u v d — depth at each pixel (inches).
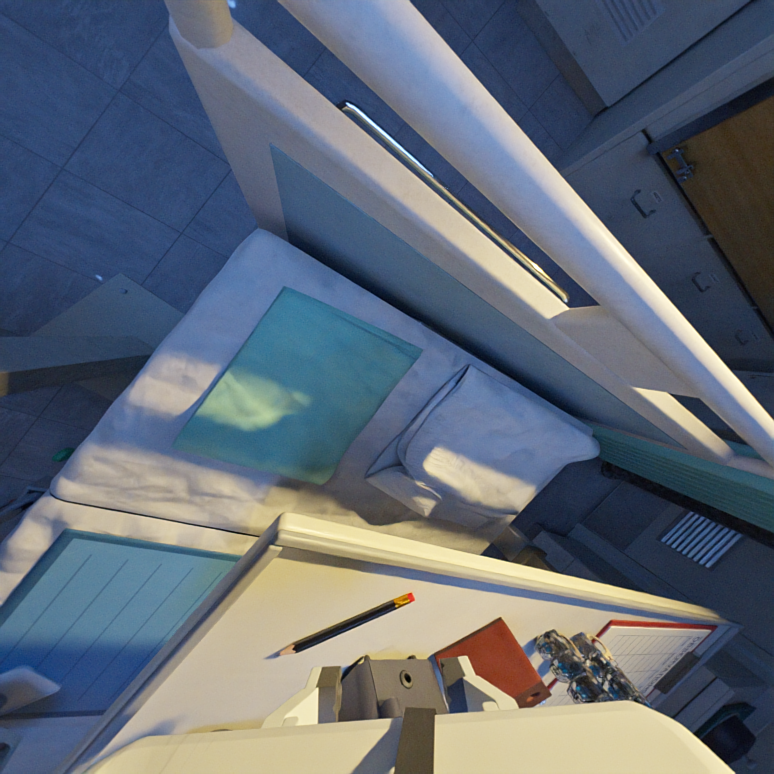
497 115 5.00
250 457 15.28
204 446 14.54
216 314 13.85
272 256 13.72
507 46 35.10
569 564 55.53
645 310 7.58
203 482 16.38
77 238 30.02
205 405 14.51
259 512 18.01
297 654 7.93
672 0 27.19
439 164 37.24
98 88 27.09
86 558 15.78
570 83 38.29
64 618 16.55
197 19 5.48
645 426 18.13
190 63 6.48
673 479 30.21
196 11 5.34
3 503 35.98
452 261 9.54
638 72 32.86
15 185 27.62
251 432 15.19
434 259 10.01
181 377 14.31
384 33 4.29
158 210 31.08
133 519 16.22
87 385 33.97
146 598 17.59
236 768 3.31
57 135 27.33
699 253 38.48
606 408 18.44
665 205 34.56
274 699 8.27
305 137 7.09
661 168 31.14
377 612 7.96
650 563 58.20
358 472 19.10
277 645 7.61
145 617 18.00
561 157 40.50
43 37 25.25
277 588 6.98
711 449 16.84
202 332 13.95
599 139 33.24
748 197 29.12
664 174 31.49
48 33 25.26
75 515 15.14
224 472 16.51
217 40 5.91
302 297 14.47
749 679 39.76
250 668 7.60
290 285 14.30
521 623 10.75
